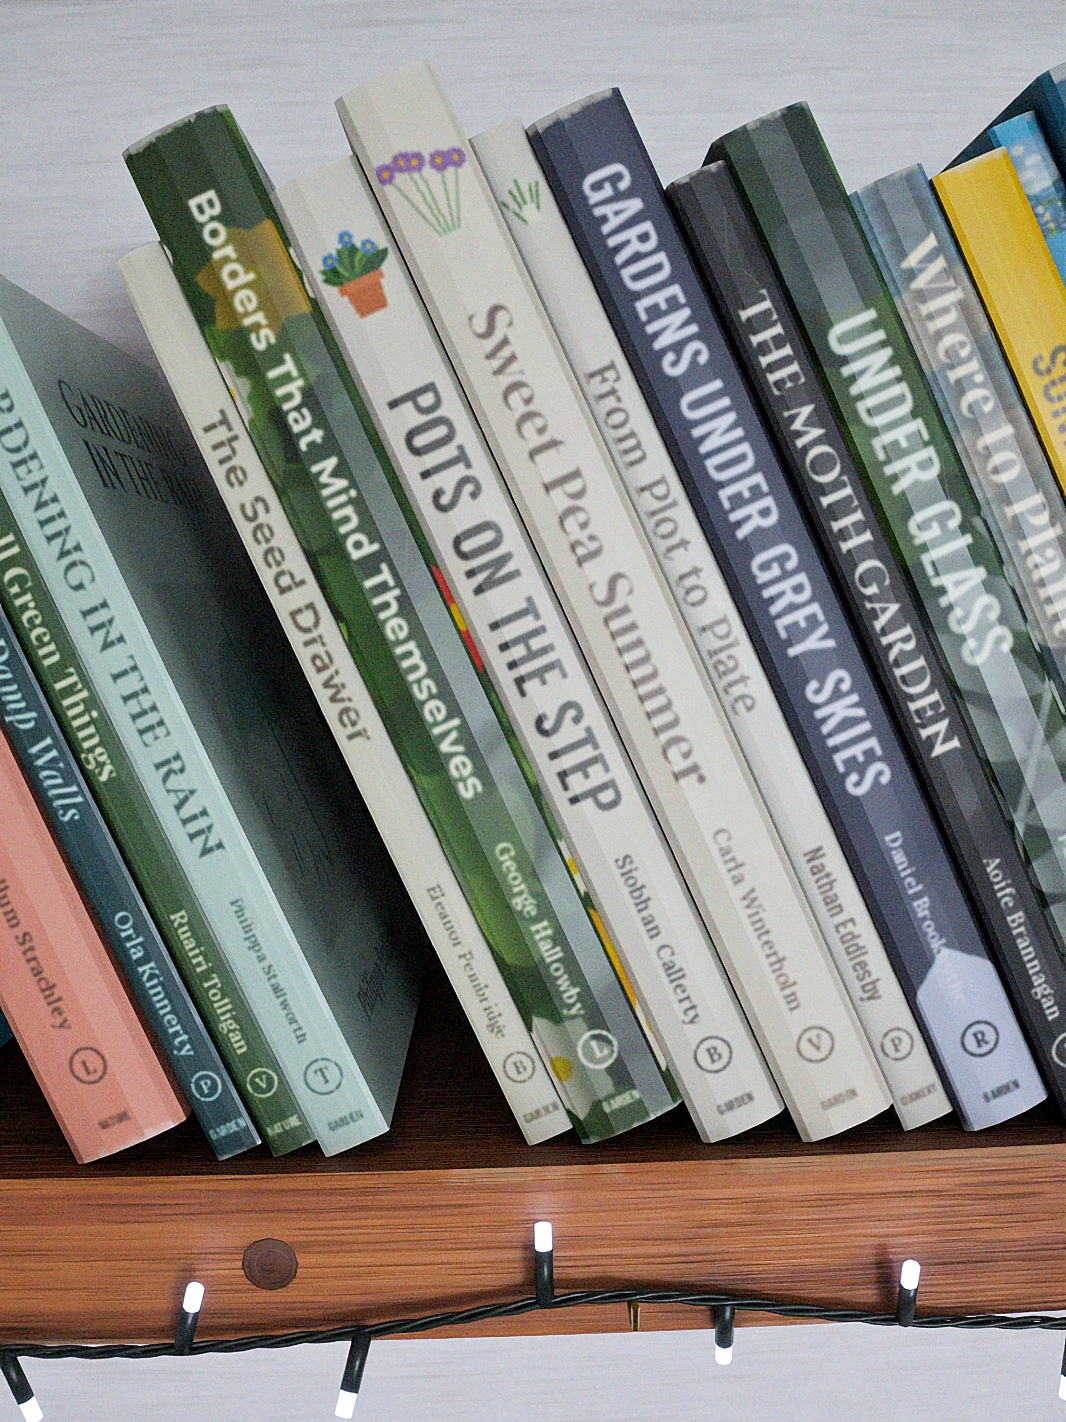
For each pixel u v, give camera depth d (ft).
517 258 1.102
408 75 1.079
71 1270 1.143
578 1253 1.146
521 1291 1.149
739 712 1.154
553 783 1.146
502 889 1.149
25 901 1.139
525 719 1.140
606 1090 1.167
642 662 1.126
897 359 1.113
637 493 1.136
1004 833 1.143
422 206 1.088
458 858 1.151
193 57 1.782
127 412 1.422
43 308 1.260
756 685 1.152
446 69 1.788
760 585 1.129
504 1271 1.147
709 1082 1.169
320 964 1.203
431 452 1.115
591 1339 1.961
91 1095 1.156
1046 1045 1.161
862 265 1.107
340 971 1.262
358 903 1.472
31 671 1.133
